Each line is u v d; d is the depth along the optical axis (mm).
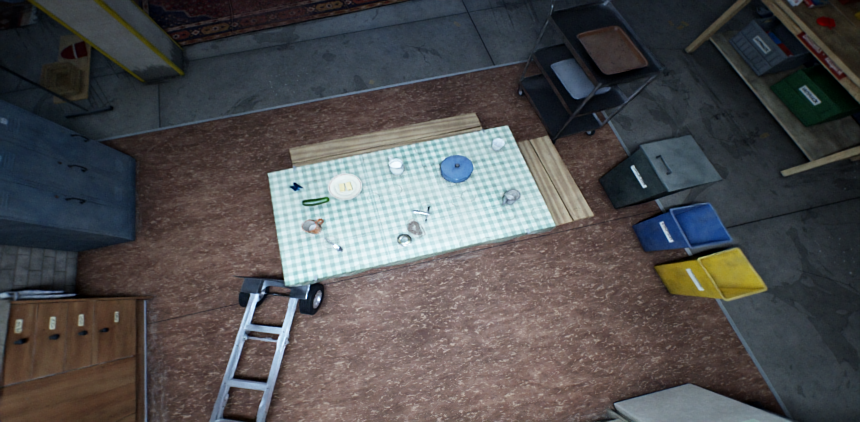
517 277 2347
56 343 1660
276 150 2743
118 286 2362
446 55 3082
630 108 2845
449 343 2199
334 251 1683
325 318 2266
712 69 2983
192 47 3159
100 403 1776
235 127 2829
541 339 2200
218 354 2194
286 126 2825
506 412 2054
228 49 3144
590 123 2622
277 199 1790
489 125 2802
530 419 2039
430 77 2993
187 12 3321
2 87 3018
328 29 3219
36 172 1930
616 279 2333
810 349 2158
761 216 2485
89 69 2872
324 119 2846
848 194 2538
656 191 2030
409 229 1719
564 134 2589
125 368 1970
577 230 2464
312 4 3338
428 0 3341
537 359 2158
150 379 2146
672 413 1761
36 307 1623
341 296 2317
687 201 2535
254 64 3074
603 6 2133
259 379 2138
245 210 2556
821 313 2236
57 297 1868
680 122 2788
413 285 2337
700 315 2241
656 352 2163
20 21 3308
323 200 1742
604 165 2653
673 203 2531
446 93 2926
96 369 1808
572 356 2161
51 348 1632
